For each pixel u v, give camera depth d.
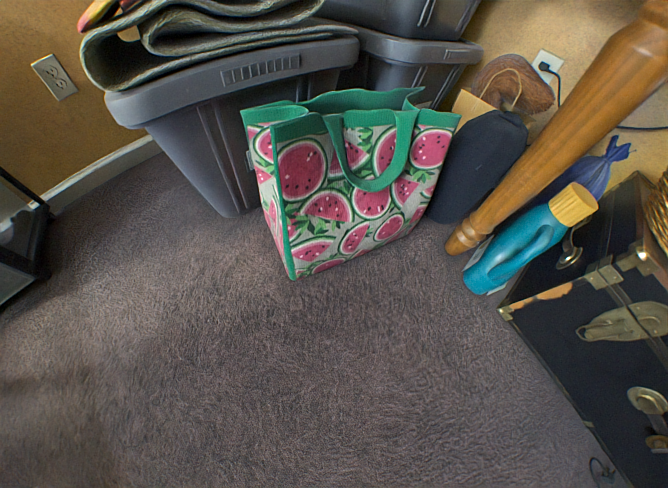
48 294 0.413
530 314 0.348
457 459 0.284
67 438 0.264
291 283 0.457
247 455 0.295
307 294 0.446
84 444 0.265
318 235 0.346
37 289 0.416
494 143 0.311
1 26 0.191
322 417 0.332
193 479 0.266
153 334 0.390
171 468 0.271
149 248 0.492
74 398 0.305
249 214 0.545
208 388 0.349
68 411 0.290
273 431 0.318
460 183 0.396
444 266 0.481
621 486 0.193
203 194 0.423
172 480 0.261
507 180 0.293
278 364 0.377
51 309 0.394
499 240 0.388
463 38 0.429
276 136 0.223
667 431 0.129
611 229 0.239
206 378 0.357
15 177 0.407
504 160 0.317
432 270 0.476
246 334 0.402
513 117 0.292
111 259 0.473
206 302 0.431
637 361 0.177
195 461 0.282
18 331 0.354
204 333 0.399
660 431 0.138
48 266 0.454
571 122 0.171
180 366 0.364
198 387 0.348
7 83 0.267
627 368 0.192
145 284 0.444
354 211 0.354
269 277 0.462
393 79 0.387
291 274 0.420
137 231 0.517
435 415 0.328
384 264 0.482
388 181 0.330
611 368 0.217
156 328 0.397
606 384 0.228
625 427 0.198
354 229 0.369
